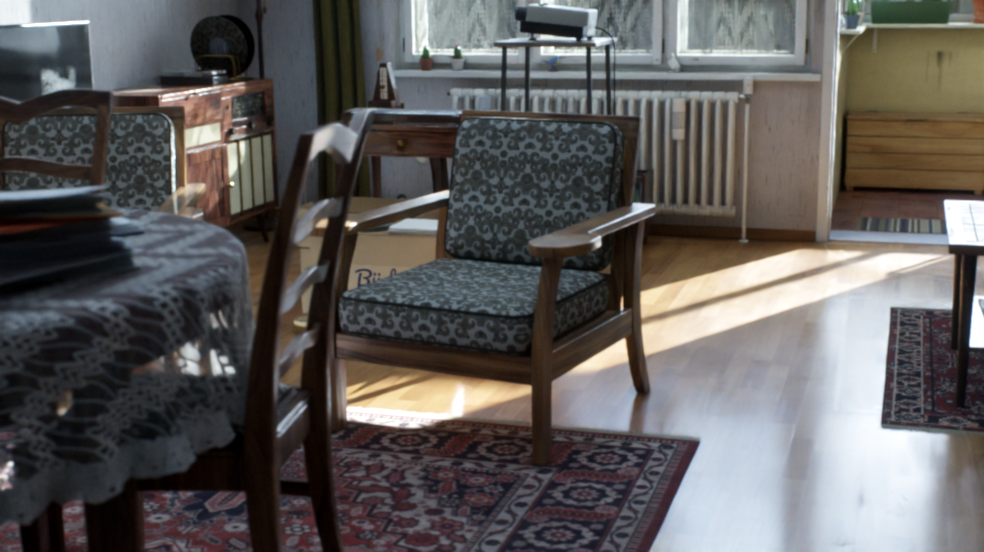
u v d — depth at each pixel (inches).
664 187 259.76
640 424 153.42
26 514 72.48
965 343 155.54
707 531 123.54
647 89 261.72
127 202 173.59
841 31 282.96
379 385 169.38
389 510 128.68
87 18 231.95
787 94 254.21
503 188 161.97
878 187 323.50
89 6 232.33
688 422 153.92
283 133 286.21
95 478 75.59
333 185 278.10
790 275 229.16
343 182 98.76
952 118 308.02
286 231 84.32
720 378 170.69
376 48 276.21
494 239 161.87
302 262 200.18
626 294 158.28
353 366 177.89
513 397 163.89
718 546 120.25
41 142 173.09
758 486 134.32
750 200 260.32
